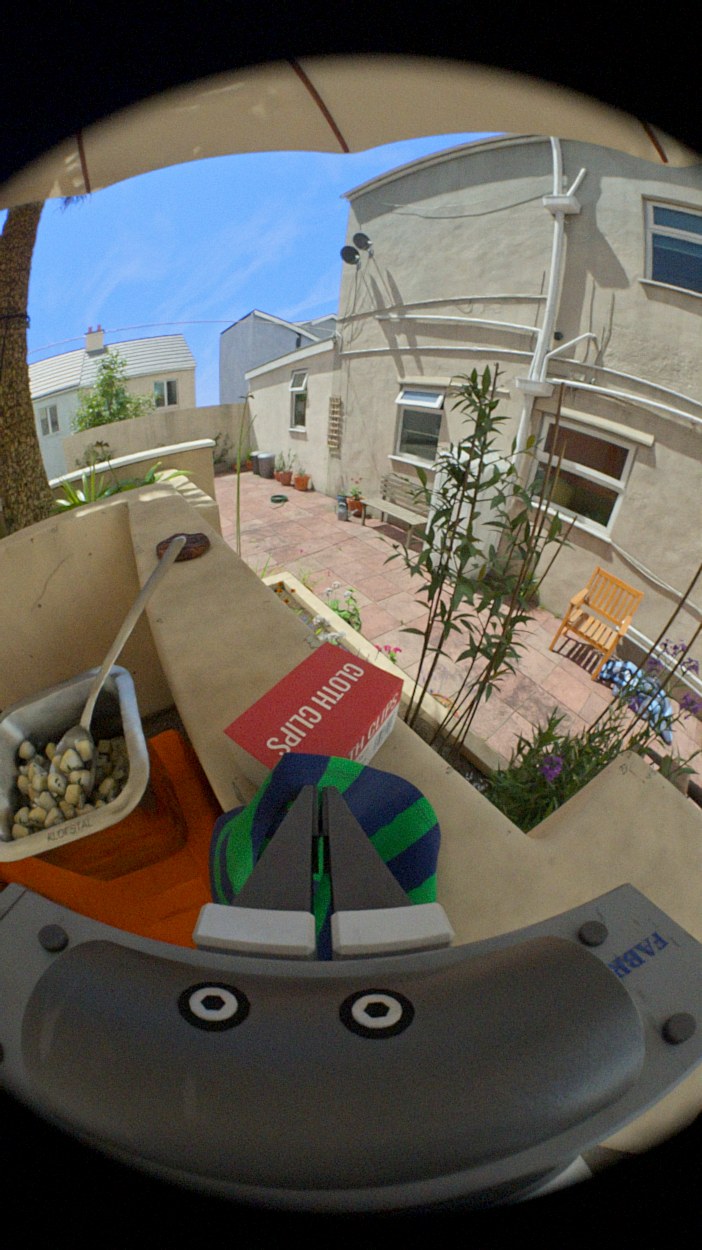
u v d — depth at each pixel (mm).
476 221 1714
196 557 445
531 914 140
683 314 1029
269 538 4698
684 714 2522
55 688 208
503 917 141
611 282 1345
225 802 192
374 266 3106
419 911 54
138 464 1408
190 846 256
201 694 257
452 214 1794
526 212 1261
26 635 656
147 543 485
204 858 249
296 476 6750
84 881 190
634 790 205
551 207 986
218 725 236
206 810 290
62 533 626
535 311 2159
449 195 1556
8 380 449
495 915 143
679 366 1412
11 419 557
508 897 151
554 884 154
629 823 182
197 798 297
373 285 3352
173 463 1548
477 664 2932
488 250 1956
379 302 3482
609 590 2855
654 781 210
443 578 999
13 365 430
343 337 4368
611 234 897
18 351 415
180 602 355
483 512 3365
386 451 4889
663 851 157
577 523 3066
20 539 538
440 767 227
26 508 792
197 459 1631
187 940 182
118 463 1307
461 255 2213
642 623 2838
